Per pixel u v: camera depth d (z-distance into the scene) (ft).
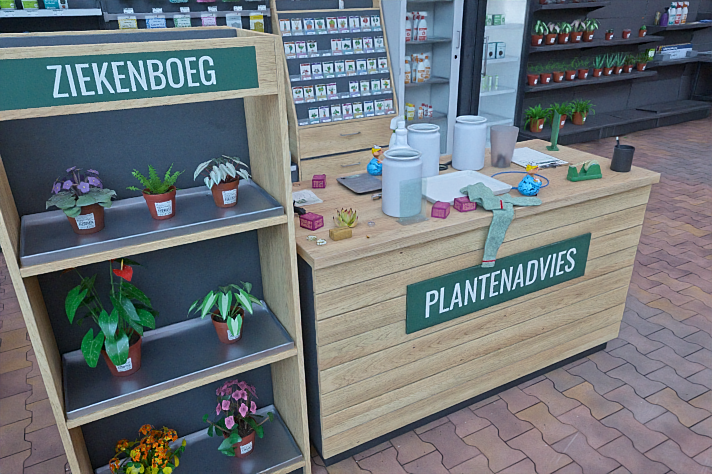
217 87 4.390
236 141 5.671
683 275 11.193
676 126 22.592
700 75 24.896
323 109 15.242
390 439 7.244
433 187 7.216
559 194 6.933
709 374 8.384
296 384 6.052
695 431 7.336
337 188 7.280
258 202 5.357
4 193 4.406
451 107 17.199
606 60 20.929
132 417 6.265
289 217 5.129
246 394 6.407
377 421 6.822
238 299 5.482
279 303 5.975
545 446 7.115
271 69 4.546
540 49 18.652
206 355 5.620
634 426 7.422
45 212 5.037
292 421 6.544
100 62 3.945
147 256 5.665
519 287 7.126
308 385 6.563
